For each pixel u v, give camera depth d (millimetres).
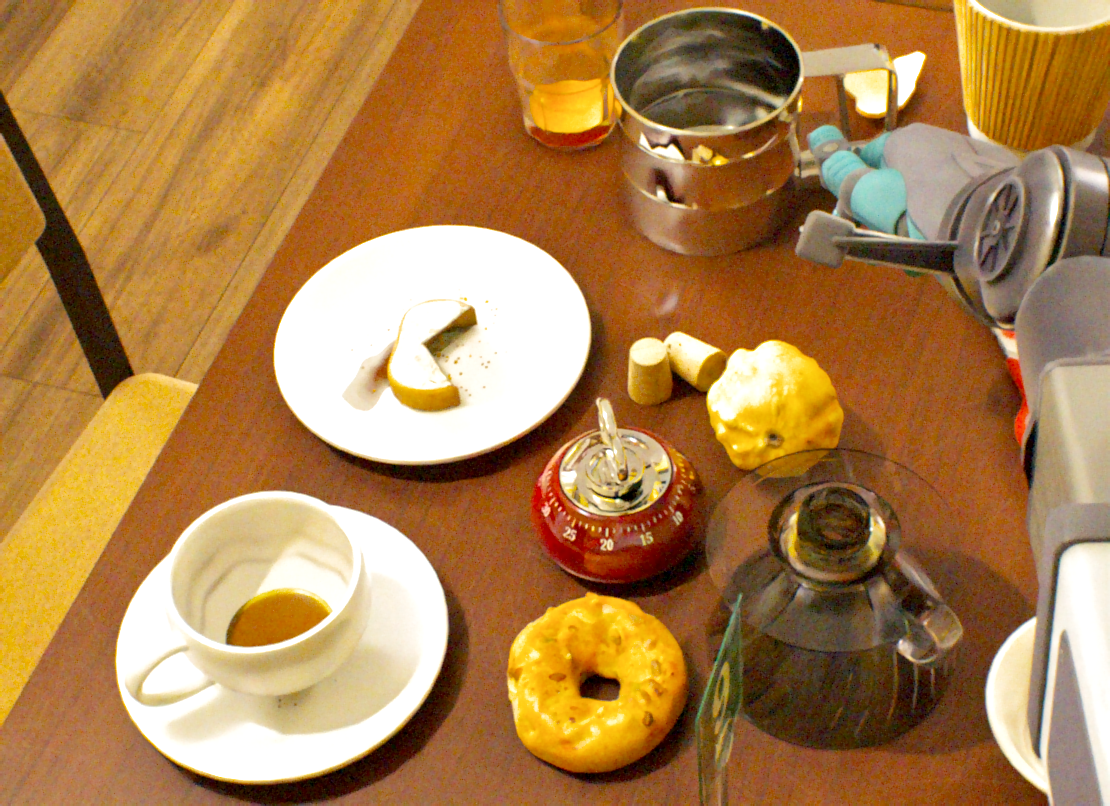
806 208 1214
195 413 1153
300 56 2511
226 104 2466
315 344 1162
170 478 1125
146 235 2336
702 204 1166
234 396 1158
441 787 990
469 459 1116
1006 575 1039
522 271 1182
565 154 1261
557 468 1052
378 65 2488
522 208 1234
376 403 1133
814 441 1047
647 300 1178
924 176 890
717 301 1174
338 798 990
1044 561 617
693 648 1027
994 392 1115
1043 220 737
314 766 979
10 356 2235
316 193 1257
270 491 1113
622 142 1179
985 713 990
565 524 1038
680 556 1044
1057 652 613
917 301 1161
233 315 2246
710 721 793
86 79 2518
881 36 1305
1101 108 1198
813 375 1052
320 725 1004
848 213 939
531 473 1106
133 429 1538
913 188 890
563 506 1039
